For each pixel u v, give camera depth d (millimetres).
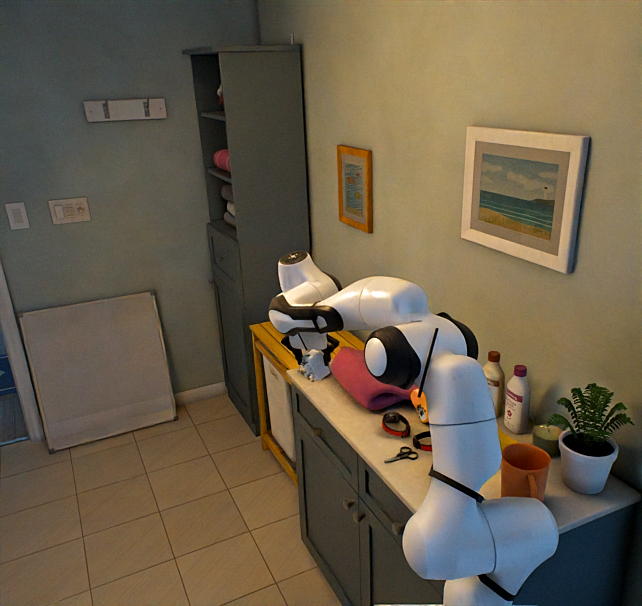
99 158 2941
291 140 2772
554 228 1539
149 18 2844
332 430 1844
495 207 1721
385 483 1576
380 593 1774
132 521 2654
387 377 1042
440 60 1837
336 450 1868
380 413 1822
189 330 3427
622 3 1285
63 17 2704
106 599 2277
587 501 1440
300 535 2533
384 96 2148
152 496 2801
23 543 2566
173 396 3367
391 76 2086
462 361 1003
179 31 2915
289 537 2525
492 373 1738
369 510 1707
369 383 1815
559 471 1544
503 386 1751
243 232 2816
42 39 2697
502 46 1602
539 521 987
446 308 2055
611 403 1505
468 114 1768
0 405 3634
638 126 1300
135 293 3226
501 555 964
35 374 3062
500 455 998
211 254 3252
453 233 1939
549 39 1464
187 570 2384
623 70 1308
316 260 2984
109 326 3177
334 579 2111
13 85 2705
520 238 1653
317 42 2526
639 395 1428
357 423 1775
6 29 2634
